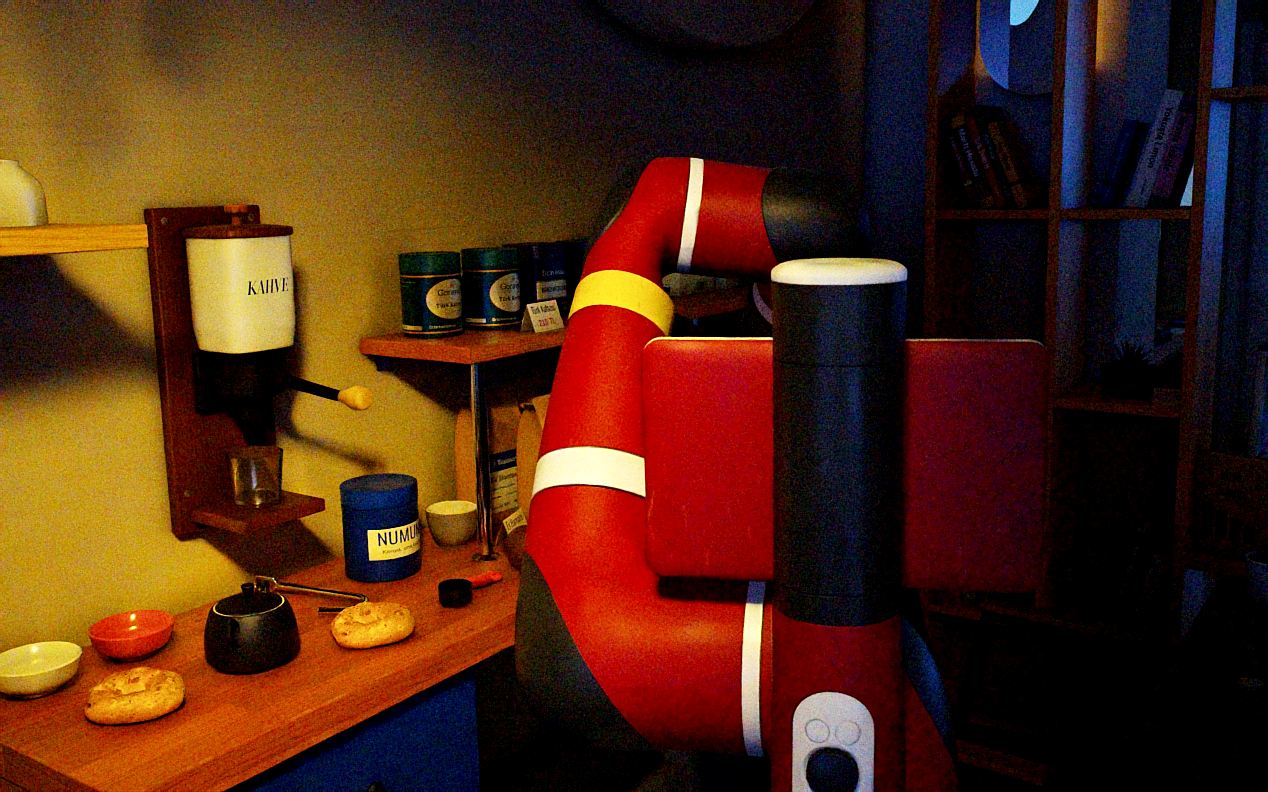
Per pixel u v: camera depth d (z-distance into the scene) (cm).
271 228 136.3
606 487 88.9
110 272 133.7
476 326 171.2
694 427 76.8
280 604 127.7
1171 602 244.2
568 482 89.1
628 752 190.5
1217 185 239.9
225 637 123.8
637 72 214.6
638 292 96.7
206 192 143.1
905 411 73.8
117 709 113.2
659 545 78.9
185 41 139.2
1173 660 161.7
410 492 154.4
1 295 123.9
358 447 166.3
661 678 80.2
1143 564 250.8
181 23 138.6
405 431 173.5
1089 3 251.9
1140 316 290.3
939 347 73.1
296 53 152.4
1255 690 151.4
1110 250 267.6
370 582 153.8
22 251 100.4
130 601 138.9
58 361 129.5
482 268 169.4
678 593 82.5
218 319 135.2
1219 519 242.4
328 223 158.8
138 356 137.3
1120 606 254.2
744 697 79.0
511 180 188.6
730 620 80.3
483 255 169.0
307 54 153.9
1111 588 273.4
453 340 160.5
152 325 138.5
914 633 82.6
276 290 137.9
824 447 69.8
